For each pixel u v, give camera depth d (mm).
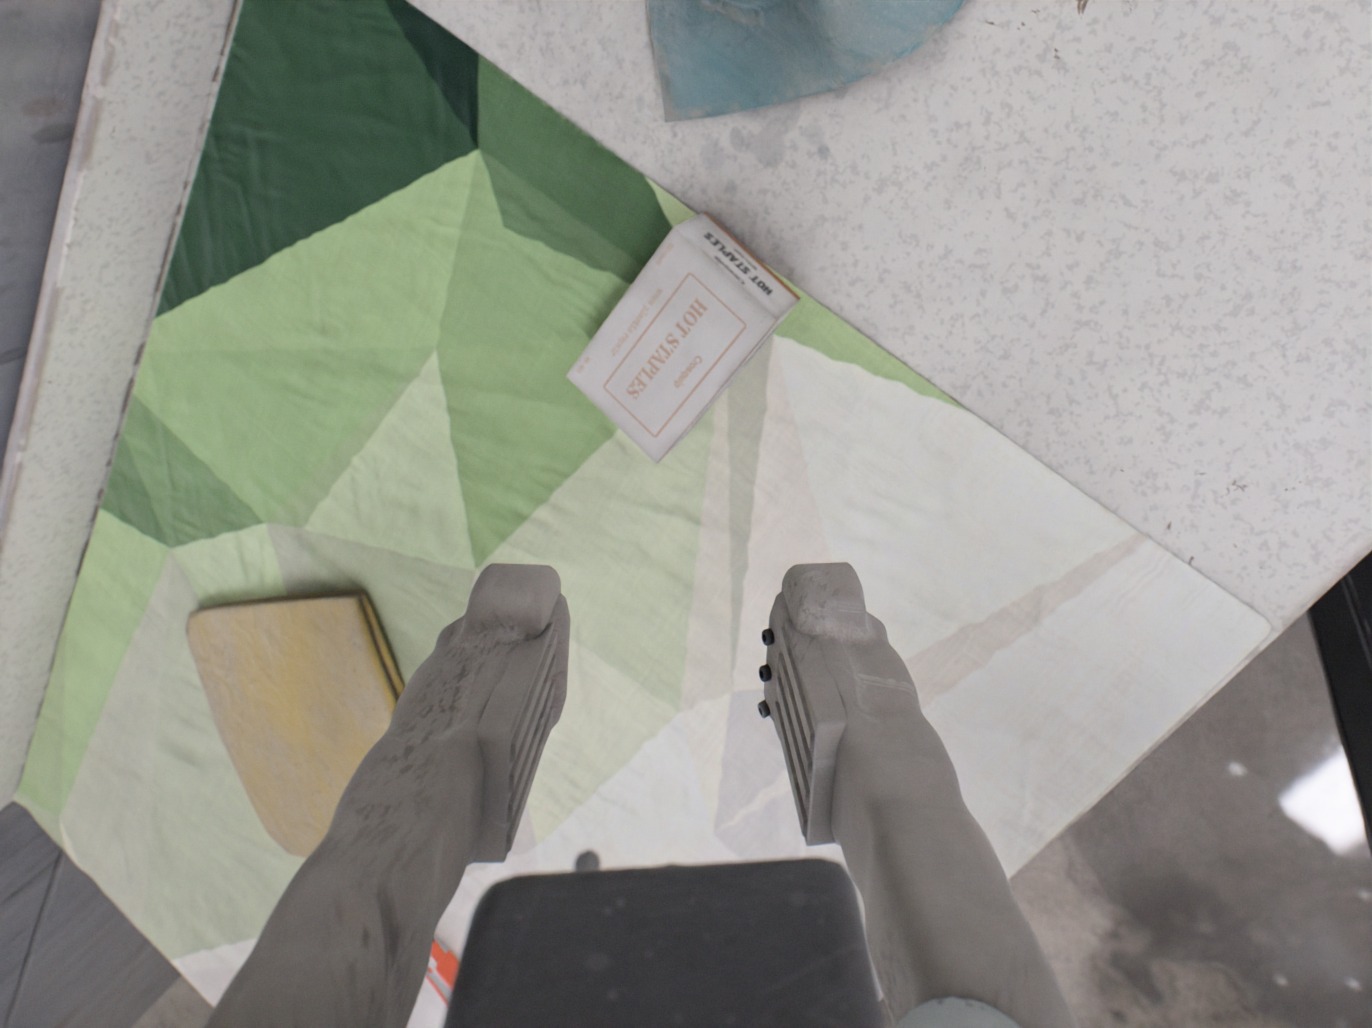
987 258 363
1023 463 376
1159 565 365
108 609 643
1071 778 400
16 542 573
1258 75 314
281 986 95
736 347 375
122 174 476
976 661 404
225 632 577
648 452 404
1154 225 337
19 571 592
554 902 69
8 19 402
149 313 553
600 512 462
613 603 473
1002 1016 96
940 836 122
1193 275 336
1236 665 364
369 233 476
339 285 492
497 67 424
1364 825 556
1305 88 310
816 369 400
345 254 485
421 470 501
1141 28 324
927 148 361
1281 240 323
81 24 432
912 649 415
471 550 501
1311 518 341
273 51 471
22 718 694
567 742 508
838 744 141
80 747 699
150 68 453
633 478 450
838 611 166
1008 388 372
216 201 511
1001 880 116
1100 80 333
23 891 915
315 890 107
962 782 421
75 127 449
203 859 673
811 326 396
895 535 405
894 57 337
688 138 398
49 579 623
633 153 409
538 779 523
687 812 487
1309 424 334
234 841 652
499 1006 61
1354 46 302
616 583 469
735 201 397
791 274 395
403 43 440
